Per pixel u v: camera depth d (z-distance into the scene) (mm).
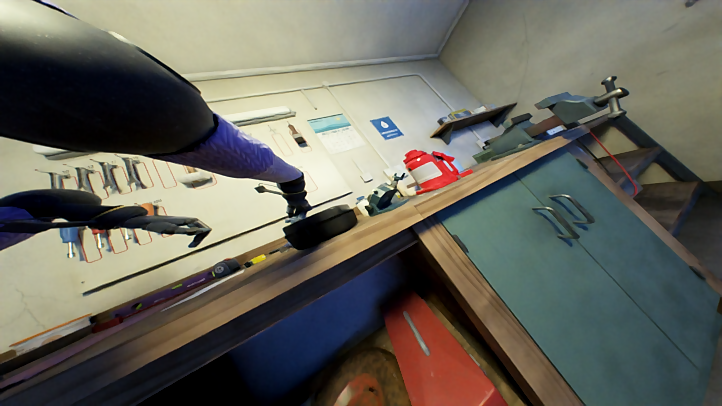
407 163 431
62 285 557
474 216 324
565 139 425
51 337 443
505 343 253
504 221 336
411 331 467
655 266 383
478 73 1360
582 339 281
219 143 119
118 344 149
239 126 894
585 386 255
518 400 336
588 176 452
